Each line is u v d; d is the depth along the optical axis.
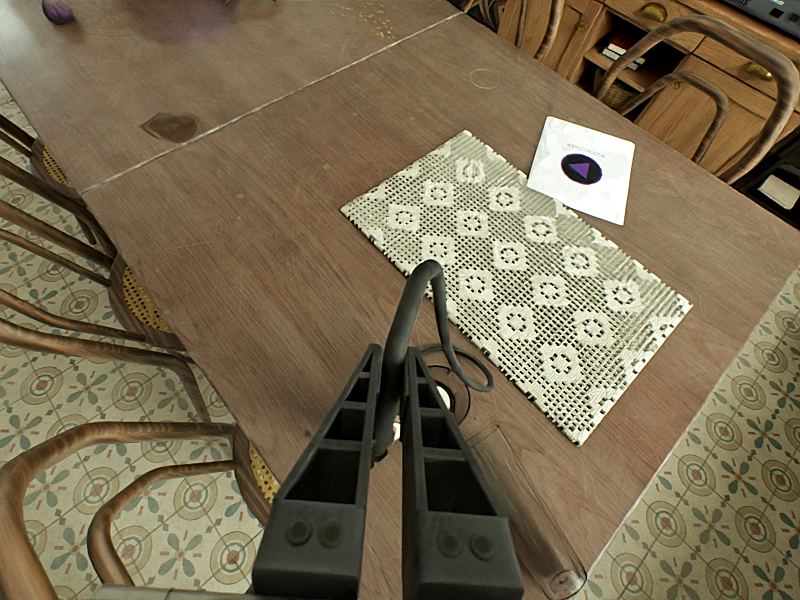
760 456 1.202
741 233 0.616
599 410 0.464
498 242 0.571
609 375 0.488
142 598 0.063
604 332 0.516
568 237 0.583
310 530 0.066
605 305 0.534
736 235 0.613
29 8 0.754
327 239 0.557
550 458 0.442
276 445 0.429
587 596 1.009
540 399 0.465
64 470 1.058
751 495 1.149
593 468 0.441
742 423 1.246
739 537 1.096
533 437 0.452
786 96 0.653
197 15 0.781
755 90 1.264
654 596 1.019
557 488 0.428
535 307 0.525
